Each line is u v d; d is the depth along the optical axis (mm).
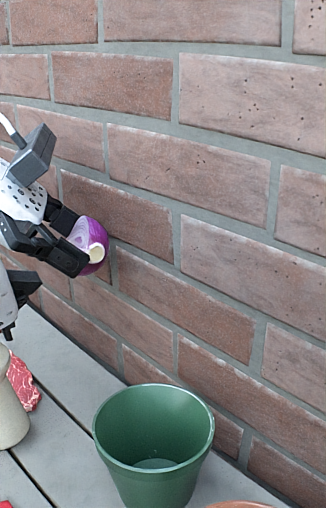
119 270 575
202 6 351
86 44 479
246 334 447
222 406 511
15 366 642
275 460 477
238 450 522
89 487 481
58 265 477
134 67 435
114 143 496
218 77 366
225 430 525
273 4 306
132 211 514
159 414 496
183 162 431
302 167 342
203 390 527
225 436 529
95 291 641
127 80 449
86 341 716
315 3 283
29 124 626
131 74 442
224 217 419
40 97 582
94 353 711
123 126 479
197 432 471
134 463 508
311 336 390
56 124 573
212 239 435
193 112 400
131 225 524
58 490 476
